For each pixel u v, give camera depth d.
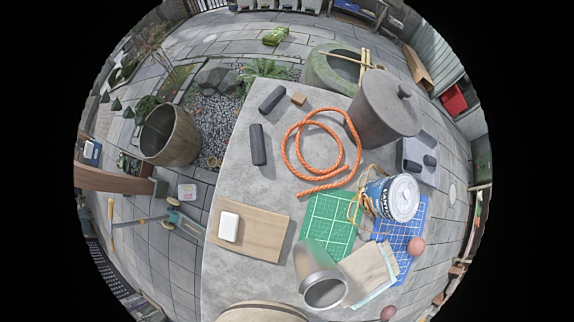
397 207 0.203
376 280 0.262
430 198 0.313
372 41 1.286
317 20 1.337
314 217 0.309
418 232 0.295
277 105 0.351
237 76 1.045
